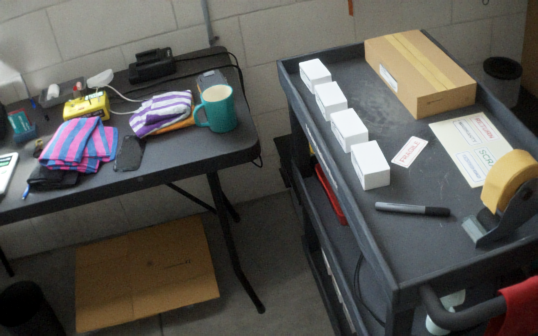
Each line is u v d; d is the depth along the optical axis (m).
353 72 1.321
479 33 1.937
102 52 1.644
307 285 1.806
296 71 1.356
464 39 1.939
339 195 0.974
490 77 1.822
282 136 1.955
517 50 2.031
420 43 1.278
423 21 1.850
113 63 1.678
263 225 2.062
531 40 1.947
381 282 0.808
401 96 1.182
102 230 2.103
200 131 1.321
